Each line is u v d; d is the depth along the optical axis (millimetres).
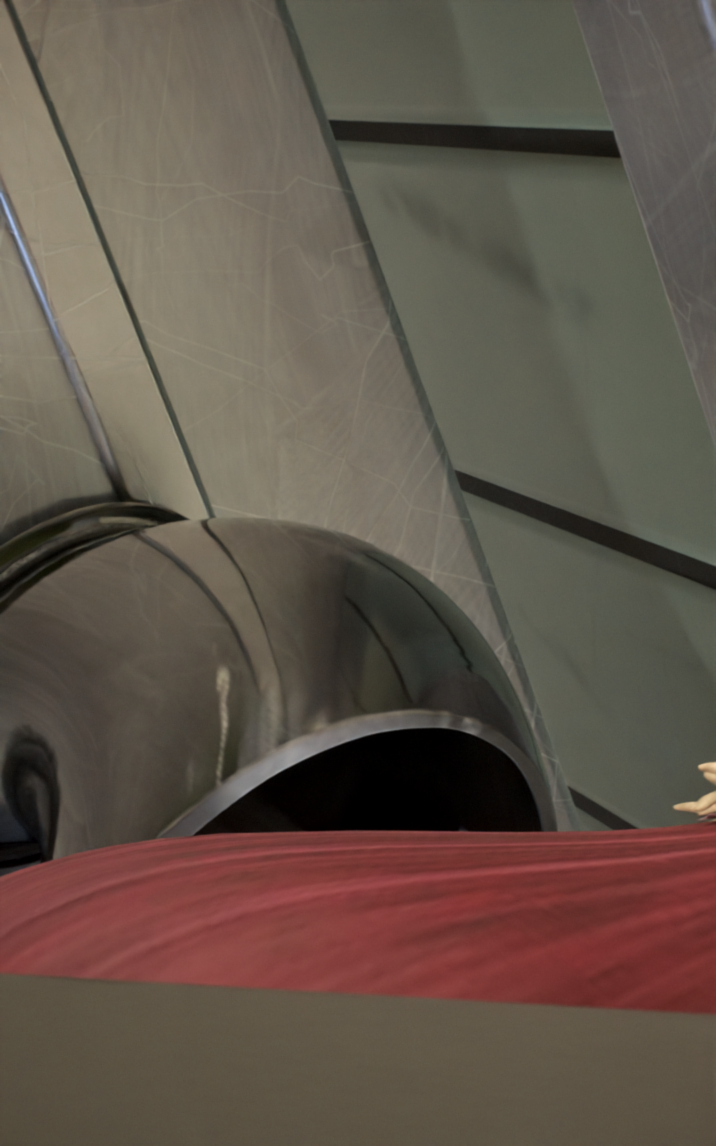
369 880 120
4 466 394
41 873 126
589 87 474
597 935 118
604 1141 50
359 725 266
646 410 516
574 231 510
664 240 345
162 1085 52
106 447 396
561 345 544
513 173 526
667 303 484
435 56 537
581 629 615
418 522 421
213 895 117
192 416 403
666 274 349
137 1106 50
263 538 328
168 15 390
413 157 577
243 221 400
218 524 348
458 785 316
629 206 481
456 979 112
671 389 500
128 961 112
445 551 424
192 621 306
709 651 544
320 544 320
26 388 393
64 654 337
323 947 113
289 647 284
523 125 513
